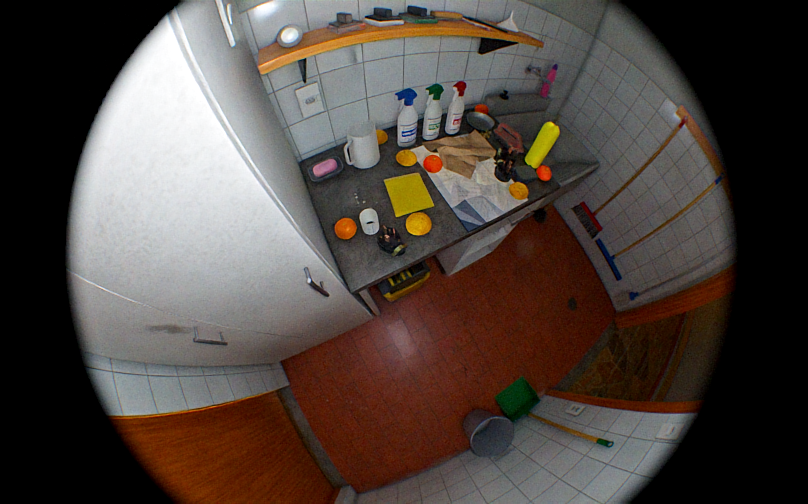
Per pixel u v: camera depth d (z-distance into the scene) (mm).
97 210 65
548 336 1375
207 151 133
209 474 322
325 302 639
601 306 1444
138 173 91
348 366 1309
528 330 1398
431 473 975
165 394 339
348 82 602
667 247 797
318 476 915
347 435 1127
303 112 613
